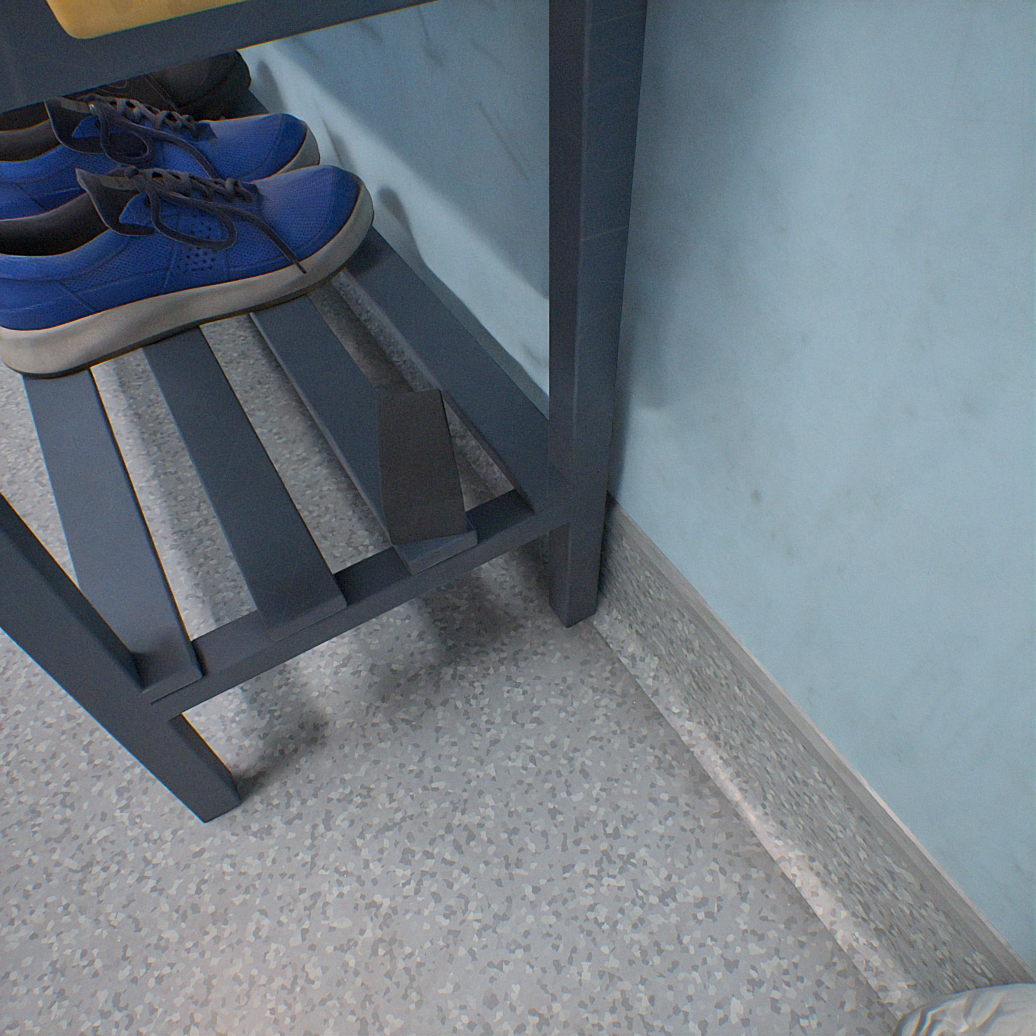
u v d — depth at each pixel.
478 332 0.557
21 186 0.544
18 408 0.709
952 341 0.226
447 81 0.435
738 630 0.410
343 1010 0.405
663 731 0.497
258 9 0.201
